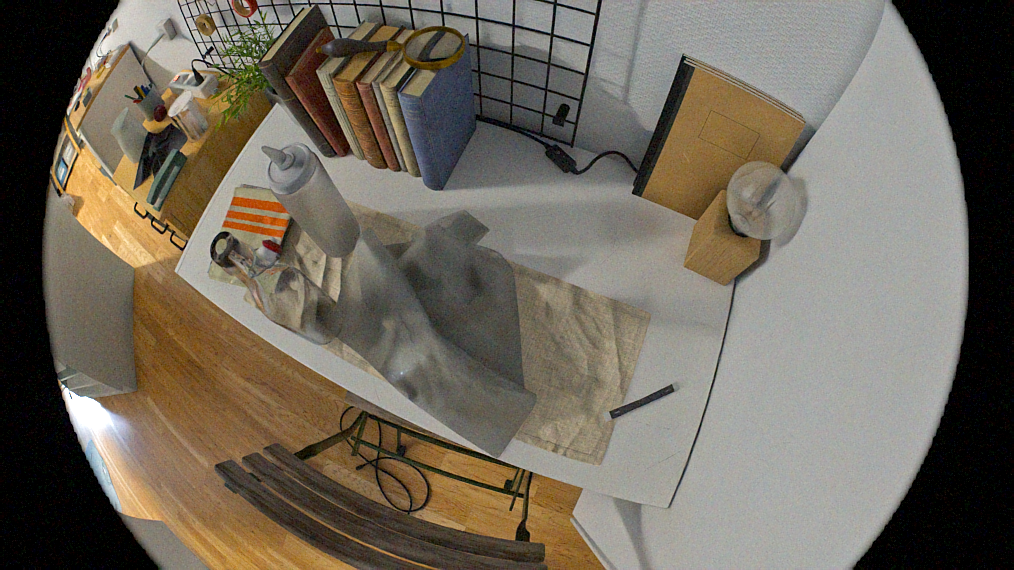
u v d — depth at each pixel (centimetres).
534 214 61.9
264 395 114.4
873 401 18.2
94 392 92.5
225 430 108.5
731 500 32.7
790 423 29.5
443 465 108.6
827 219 34.4
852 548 10.1
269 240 38.9
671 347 54.3
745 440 36.7
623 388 52.3
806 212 40.1
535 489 105.9
